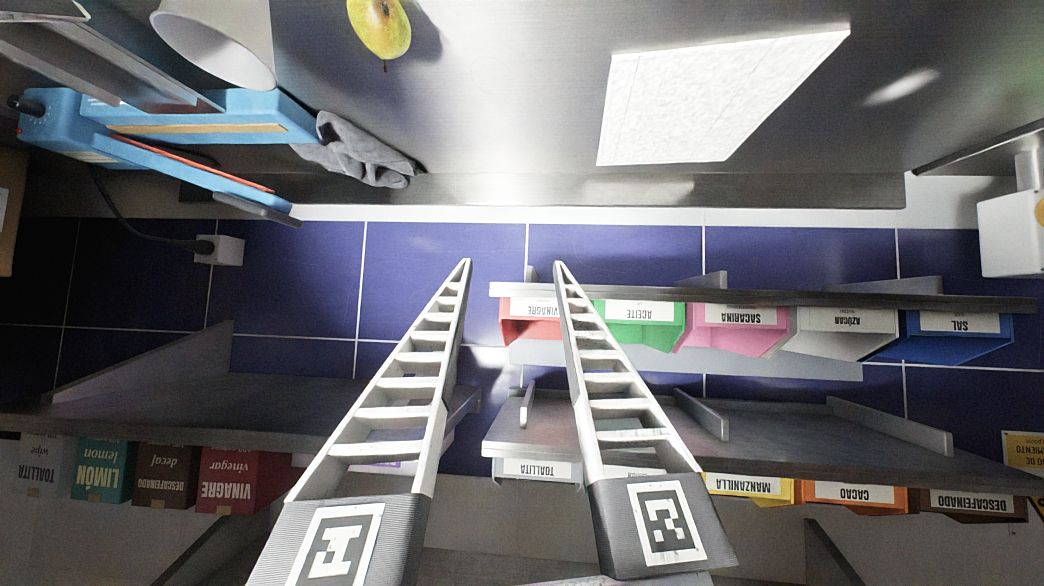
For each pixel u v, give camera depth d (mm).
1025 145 458
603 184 594
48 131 388
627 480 82
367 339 672
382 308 675
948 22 276
